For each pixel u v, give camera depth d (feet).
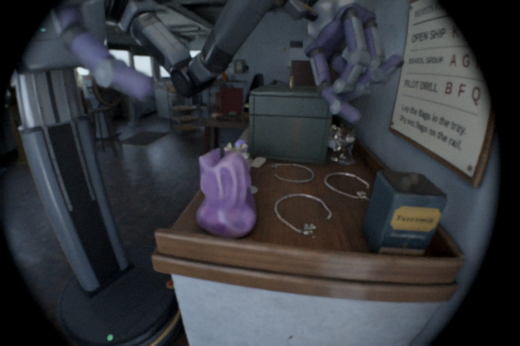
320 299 0.883
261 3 1.205
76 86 2.328
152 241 5.314
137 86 0.479
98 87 12.324
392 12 1.467
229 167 0.895
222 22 1.435
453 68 0.821
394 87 1.479
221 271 0.854
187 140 13.277
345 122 2.760
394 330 0.905
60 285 3.898
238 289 0.939
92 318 2.621
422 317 0.847
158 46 2.048
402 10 1.309
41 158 2.145
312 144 1.791
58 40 1.562
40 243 4.910
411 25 1.160
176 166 9.613
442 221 0.911
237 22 1.337
